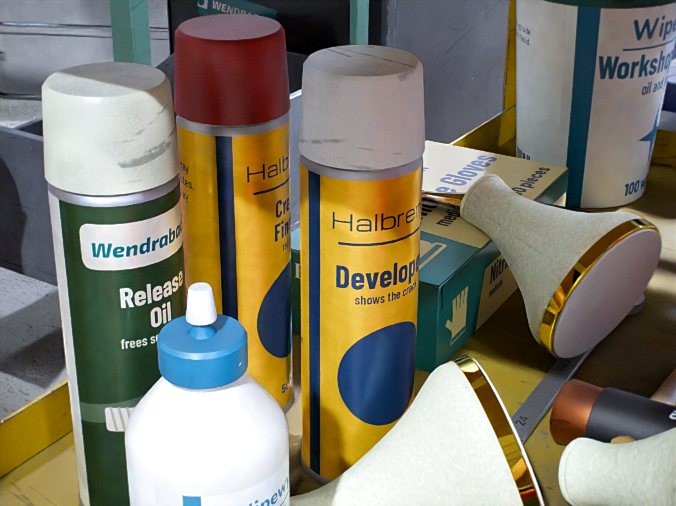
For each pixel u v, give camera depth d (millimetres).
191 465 481
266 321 706
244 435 488
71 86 557
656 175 1113
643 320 858
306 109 597
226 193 665
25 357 1771
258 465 490
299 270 813
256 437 491
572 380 712
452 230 838
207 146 656
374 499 589
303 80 598
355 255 611
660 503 584
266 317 705
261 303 699
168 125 569
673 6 974
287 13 1896
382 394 650
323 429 664
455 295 785
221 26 657
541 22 985
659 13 965
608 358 809
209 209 672
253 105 646
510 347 822
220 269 686
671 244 975
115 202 563
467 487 570
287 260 707
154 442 488
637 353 815
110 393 606
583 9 957
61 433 718
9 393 1681
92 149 550
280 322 715
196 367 478
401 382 655
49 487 675
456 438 573
